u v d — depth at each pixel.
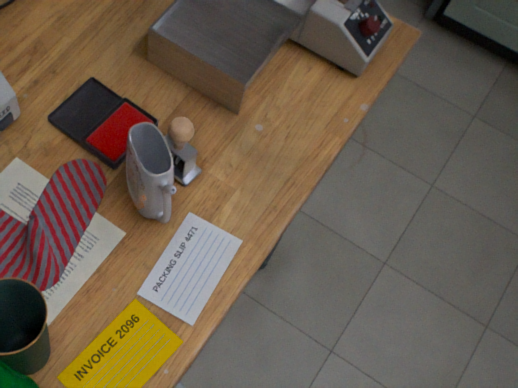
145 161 0.797
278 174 0.829
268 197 0.814
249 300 1.690
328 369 1.624
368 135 1.922
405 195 1.843
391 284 1.727
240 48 0.846
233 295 0.758
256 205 0.808
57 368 0.713
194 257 0.773
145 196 0.734
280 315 1.677
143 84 0.877
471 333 1.681
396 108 1.968
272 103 0.874
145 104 0.864
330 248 1.763
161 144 0.730
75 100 0.858
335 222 1.797
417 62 2.046
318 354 1.639
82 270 0.762
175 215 0.798
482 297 1.724
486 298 1.723
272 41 0.853
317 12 0.847
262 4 0.879
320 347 1.647
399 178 1.865
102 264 0.766
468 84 2.019
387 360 1.640
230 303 0.755
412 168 1.881
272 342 1.646
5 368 0.701
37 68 0.880
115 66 0.888
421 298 1.715
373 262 1.752
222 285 0.762
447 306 1.709
